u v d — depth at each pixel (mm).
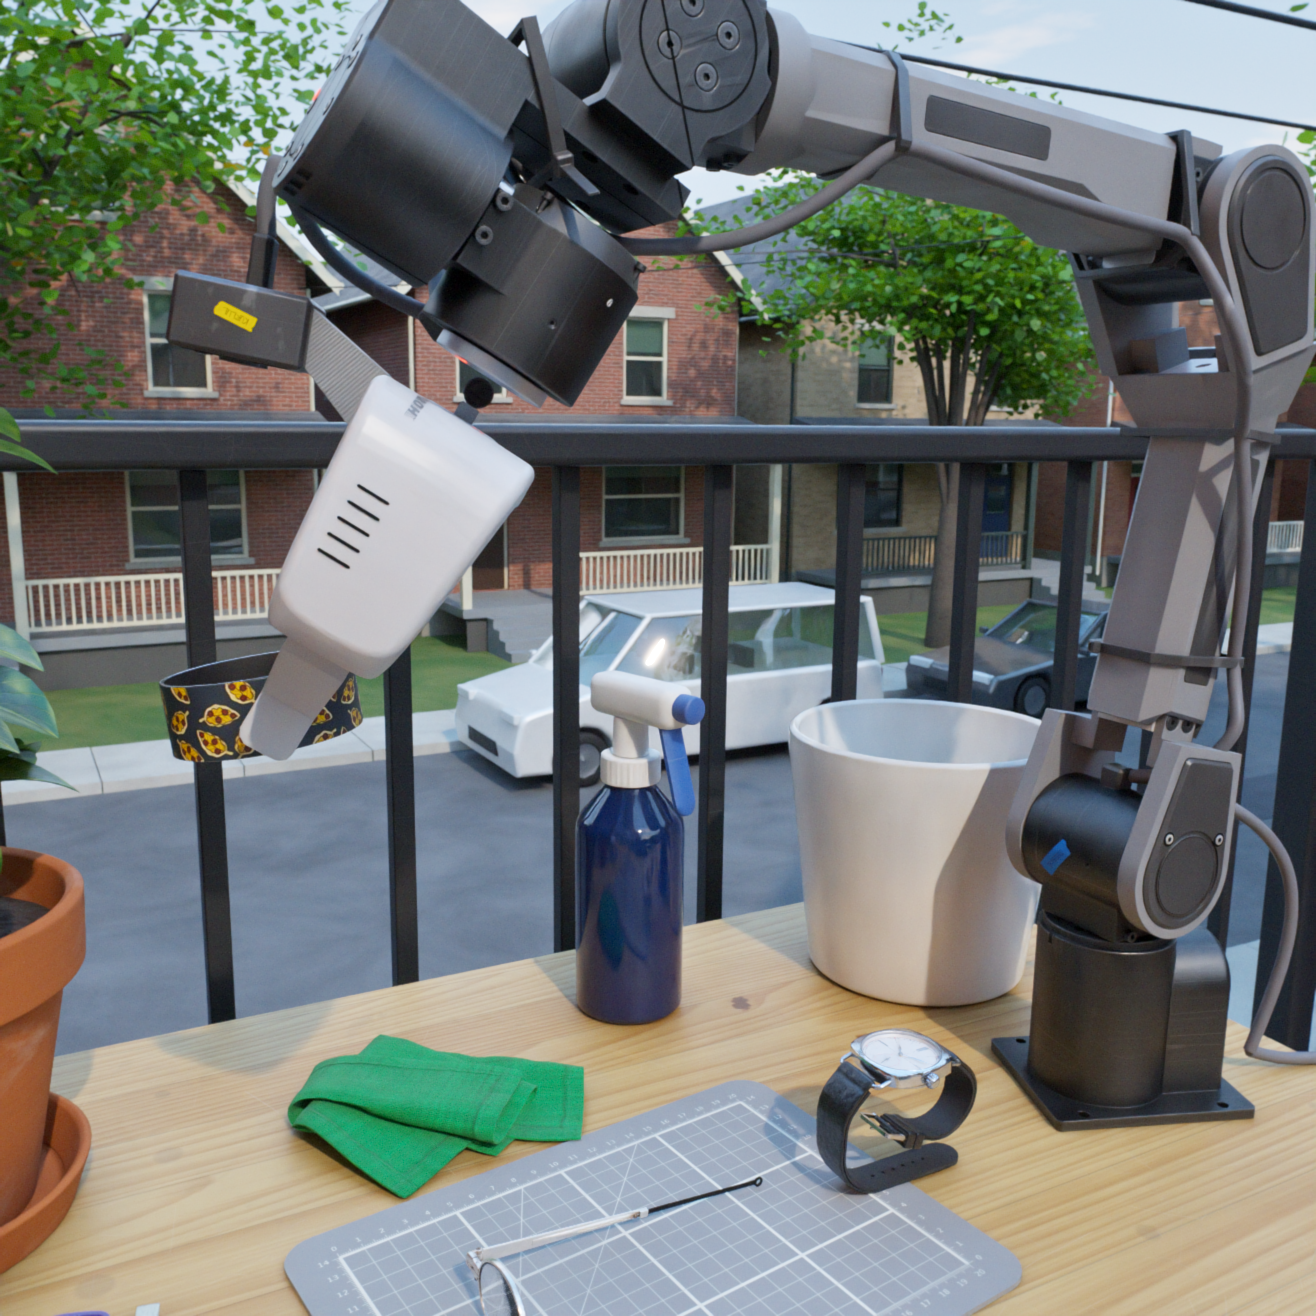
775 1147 560
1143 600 578
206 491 668
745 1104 595
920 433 862
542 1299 462
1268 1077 629
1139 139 501
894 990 699
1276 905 1200
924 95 449
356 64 354
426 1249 489
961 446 880
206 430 644
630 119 387
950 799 659
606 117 394
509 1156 555
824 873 711
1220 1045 602
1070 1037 593
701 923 813
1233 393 544
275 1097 601
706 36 394
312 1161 550
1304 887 1175
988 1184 539
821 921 724
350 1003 698
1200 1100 597
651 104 390
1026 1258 491
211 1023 718
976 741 793
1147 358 587
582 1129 577
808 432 818
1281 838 1190
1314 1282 479
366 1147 545
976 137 463
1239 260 513
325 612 330
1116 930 573
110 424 623
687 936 792
